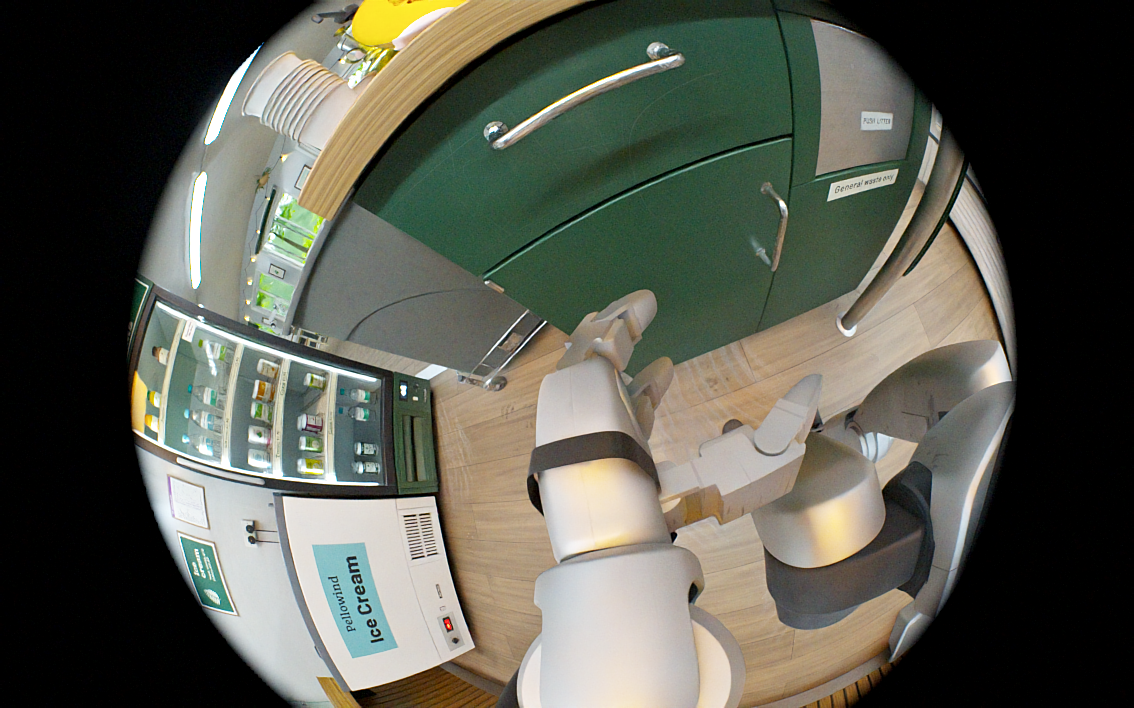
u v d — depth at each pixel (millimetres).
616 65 103
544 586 58
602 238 264
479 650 854
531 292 325
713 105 128
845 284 447
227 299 1928
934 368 90
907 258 206
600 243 270
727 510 77
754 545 561
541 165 175
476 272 271
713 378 762
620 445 76
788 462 67
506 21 57
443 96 103
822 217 243
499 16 53
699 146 168
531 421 1043
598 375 103
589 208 233
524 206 209
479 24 55
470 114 122
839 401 539
